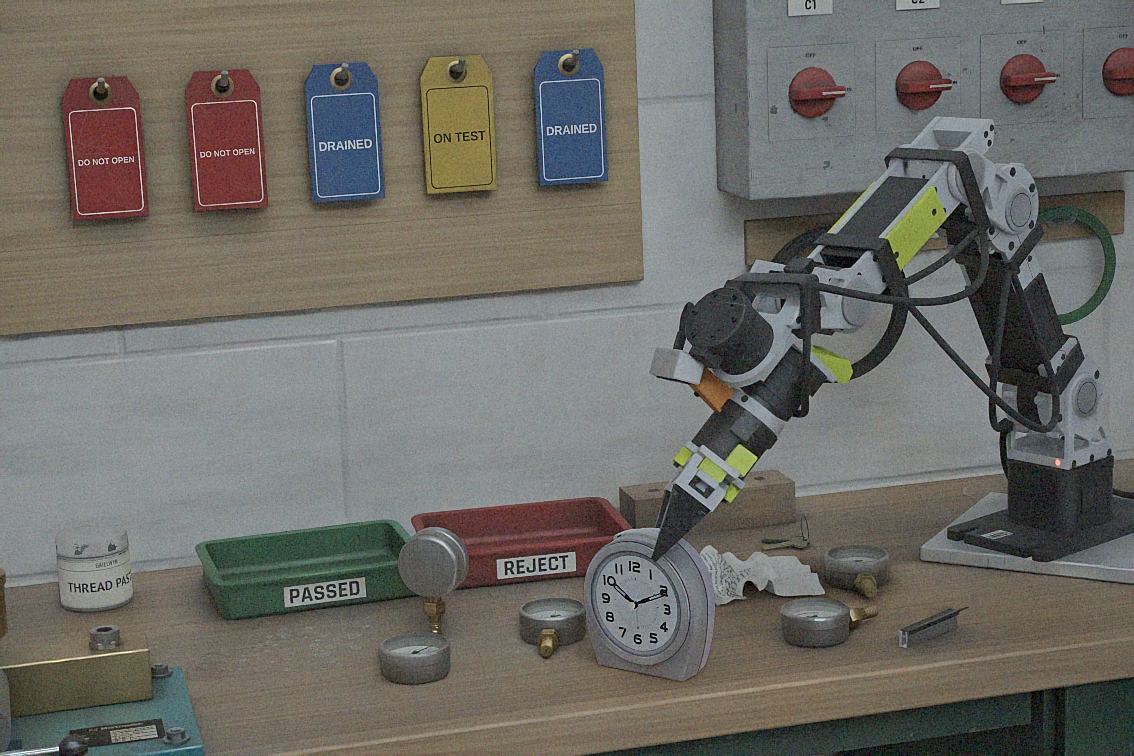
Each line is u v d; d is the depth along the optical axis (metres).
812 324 1.864
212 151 2.181
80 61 2.150
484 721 1.801
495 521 2.298
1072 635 1.948
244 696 1.883
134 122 2.158
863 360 2.418
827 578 2.119
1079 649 1.927
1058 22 2.314
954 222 2.032
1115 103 2.351
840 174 2.283
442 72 2.230
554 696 1.851
